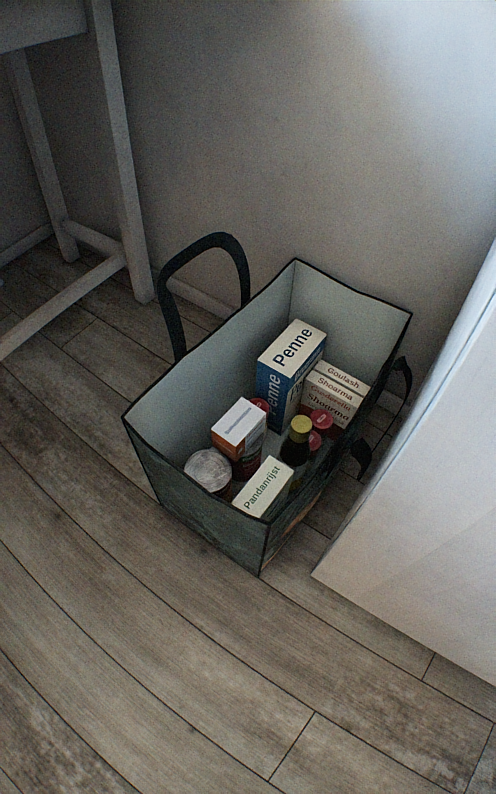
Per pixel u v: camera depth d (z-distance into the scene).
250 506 0.565
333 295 0.687
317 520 0.719
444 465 0.220
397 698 0.532
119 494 0.735
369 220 0.605
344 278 0.716
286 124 0.567
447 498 0.238
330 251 0.694
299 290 0.728
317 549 0.686
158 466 0.516
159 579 0.646
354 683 0.549
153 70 0.621
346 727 0.508
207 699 0.532
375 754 0.481
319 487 0.540
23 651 0.551
